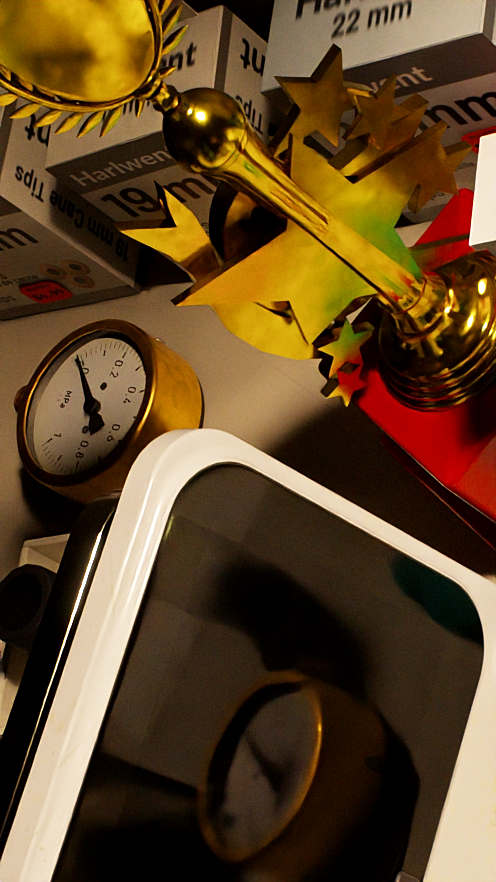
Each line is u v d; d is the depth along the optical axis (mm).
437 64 667
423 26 663
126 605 547
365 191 597
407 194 606
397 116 588
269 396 768
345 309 628
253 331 612
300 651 581
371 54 671
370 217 603
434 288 629
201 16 733
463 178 726
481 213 535
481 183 539
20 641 727
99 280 822
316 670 585
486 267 641
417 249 624
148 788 548
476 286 636
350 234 601
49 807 534
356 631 595
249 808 570
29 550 778
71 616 573
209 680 561
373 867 599
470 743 630
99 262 810
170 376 770
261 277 594
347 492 731
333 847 589
